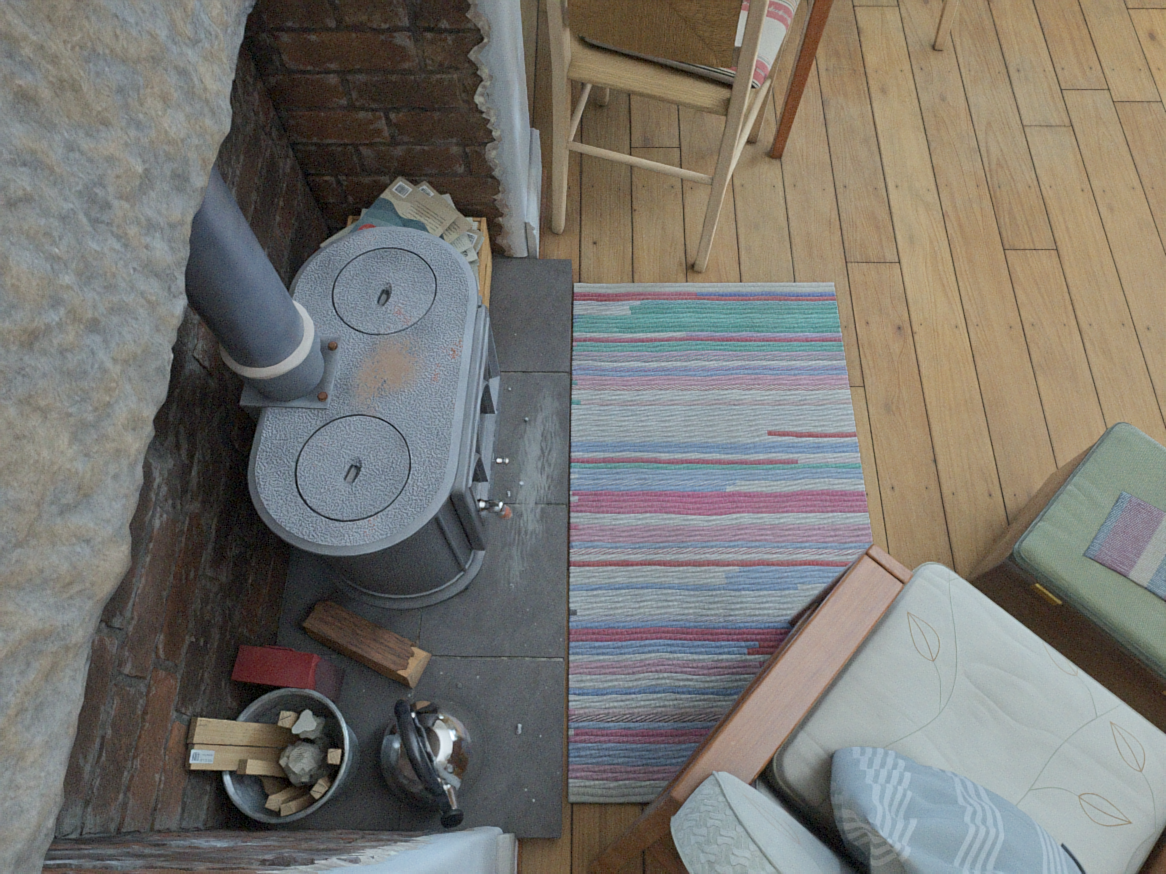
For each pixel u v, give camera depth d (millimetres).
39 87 251
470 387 1266
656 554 1670
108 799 1022
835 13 2316
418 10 1345
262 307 1016
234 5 390
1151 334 1878
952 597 1220
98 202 281
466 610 1593
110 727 1022
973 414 1799
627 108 2177
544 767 1476
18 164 241
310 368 1161
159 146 316
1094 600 1279
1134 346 1866
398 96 1507
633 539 1682
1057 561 1303
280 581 1589
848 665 1191
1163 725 1361
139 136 303
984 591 1487
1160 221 2009
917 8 2321
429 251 1319
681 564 1660
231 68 397
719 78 1583
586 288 1936
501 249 1924
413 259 1313
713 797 959
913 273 1953
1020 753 1138
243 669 1361
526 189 1837
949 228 2006
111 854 696
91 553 270
